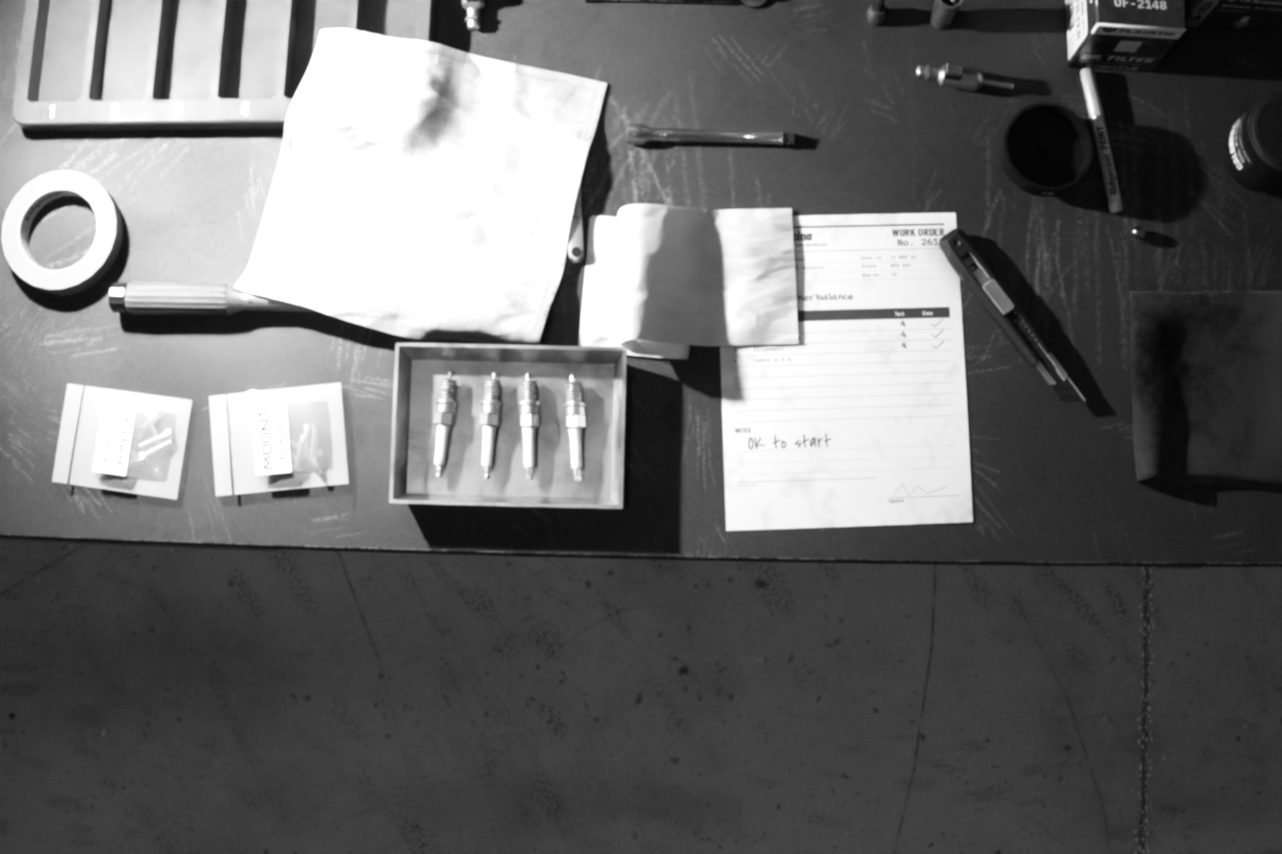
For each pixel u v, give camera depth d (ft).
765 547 4.973
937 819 7.753
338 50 5.072
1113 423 5.015
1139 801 7.755
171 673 7.853
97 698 7.838
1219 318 5.022
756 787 7.778
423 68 5.053
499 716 7.824
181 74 5.146
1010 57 5.161
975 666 7.843
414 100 5.036
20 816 7.764
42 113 5.049
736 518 4.982
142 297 4.971
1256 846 7.721
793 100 5.144
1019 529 4.976
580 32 5.175
